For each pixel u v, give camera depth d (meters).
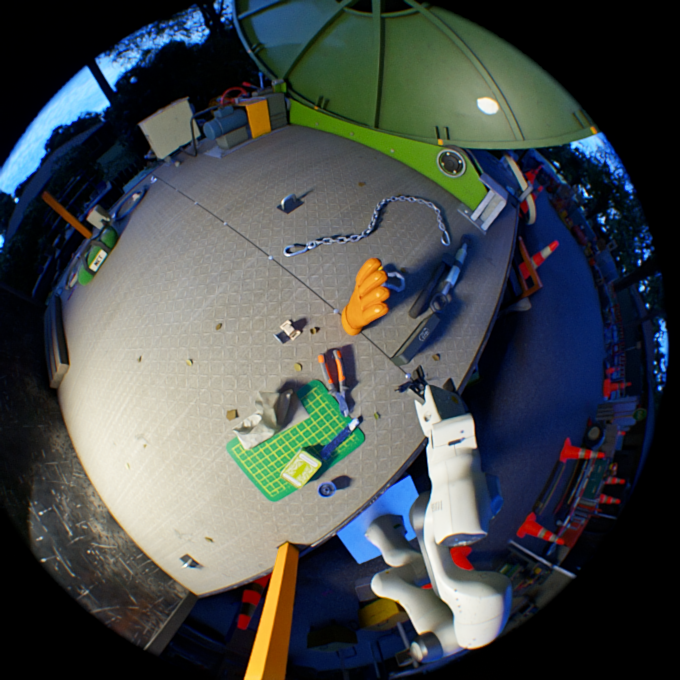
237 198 0.754
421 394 0.344
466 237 0.685
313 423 0.545
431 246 0.687
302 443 0.532
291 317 0.618
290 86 0.691
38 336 0.508
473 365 0.566
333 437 0.536
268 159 0.837
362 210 0.725
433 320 0.525
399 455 0.520
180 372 0.580
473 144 0.455
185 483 0.491
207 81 1.604
